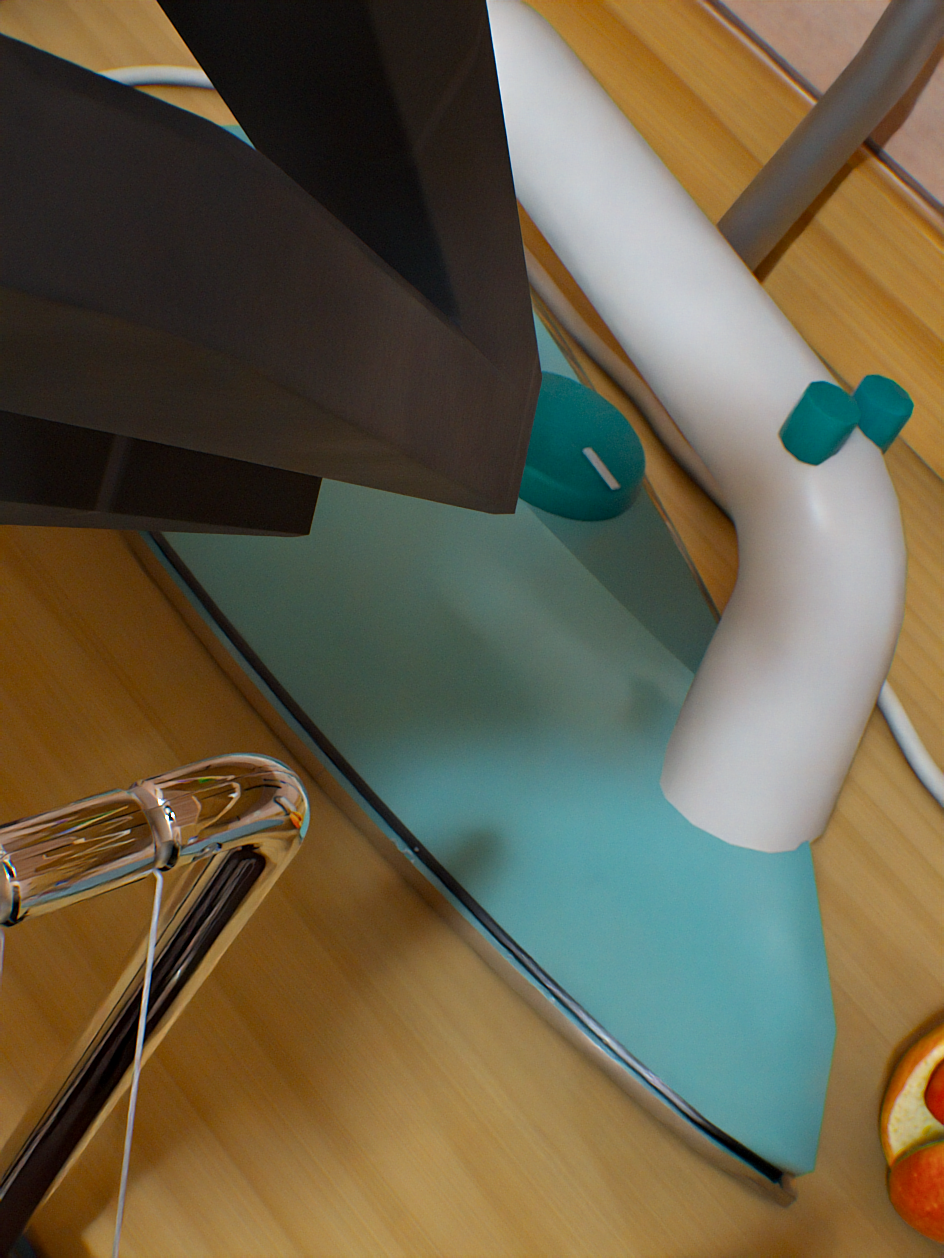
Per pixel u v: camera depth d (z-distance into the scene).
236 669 0.487
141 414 0.098
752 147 0.687
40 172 0.071
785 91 0.680
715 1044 0.440
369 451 0.110
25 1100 0.397
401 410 0.108
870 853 0.540
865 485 0.398
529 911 0.454
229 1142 0.409
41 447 0.131
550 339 0.498
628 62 0.713
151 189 0.077
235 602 0.486
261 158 0.087
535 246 0.669
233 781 0.225
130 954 0.263
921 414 0.670
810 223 0.680
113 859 0.214
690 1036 0.442
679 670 0.437
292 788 0.232
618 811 0.439
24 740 0.456
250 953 0.442
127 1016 0.267
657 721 0.435
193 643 0.495
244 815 0.225
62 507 0.132
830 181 0.670
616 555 0.453
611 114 0.438
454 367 0.117
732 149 0.693
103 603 0.492
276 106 0.112
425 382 0.112
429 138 0.113
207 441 0.107
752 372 0.405
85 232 0.073
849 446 0.399
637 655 0.439
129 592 0.498
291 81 0.110
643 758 0.436
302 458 0.113
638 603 0.445
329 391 0.095
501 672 0.448
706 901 0.433
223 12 0.107
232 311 0.082
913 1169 0.439
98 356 0.083
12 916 0.208
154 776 0.223
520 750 0.446
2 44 0.069
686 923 0.435
